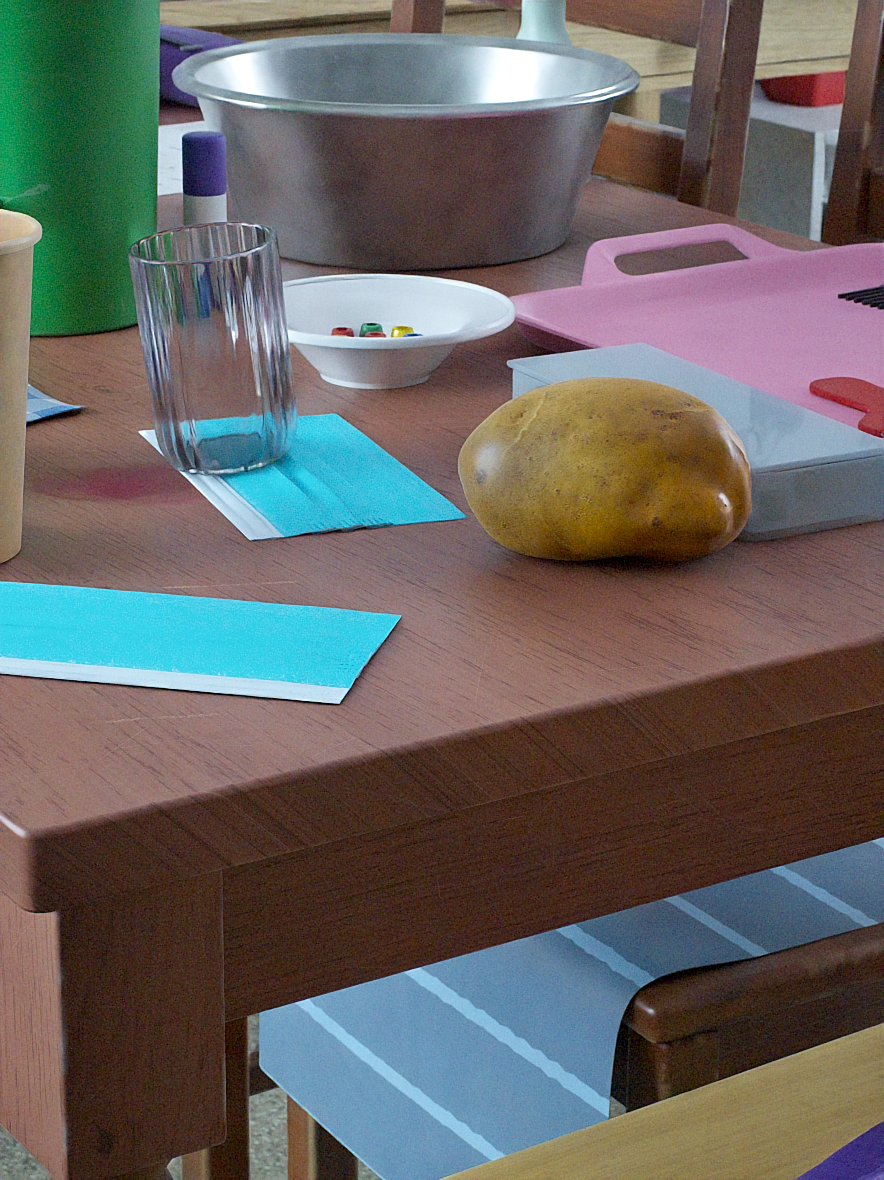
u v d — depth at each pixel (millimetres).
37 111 1522
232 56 1842
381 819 1031
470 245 1718
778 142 3624
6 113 1524
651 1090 1535
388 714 1057
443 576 1202
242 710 1059
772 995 1539
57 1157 1025
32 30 1507
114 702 1065
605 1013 1527
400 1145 1729
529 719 1056
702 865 1178
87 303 1564
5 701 1065
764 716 1118
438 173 1684
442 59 1898
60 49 1513
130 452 1365
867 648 1138
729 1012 1527
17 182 1536
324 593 1180
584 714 1068
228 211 1876
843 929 1587
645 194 1939
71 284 1557
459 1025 1649
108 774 1002
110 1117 1025
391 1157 1741
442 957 1116
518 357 1536
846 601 1177
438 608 1165
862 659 1138
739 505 1194
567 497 1184
